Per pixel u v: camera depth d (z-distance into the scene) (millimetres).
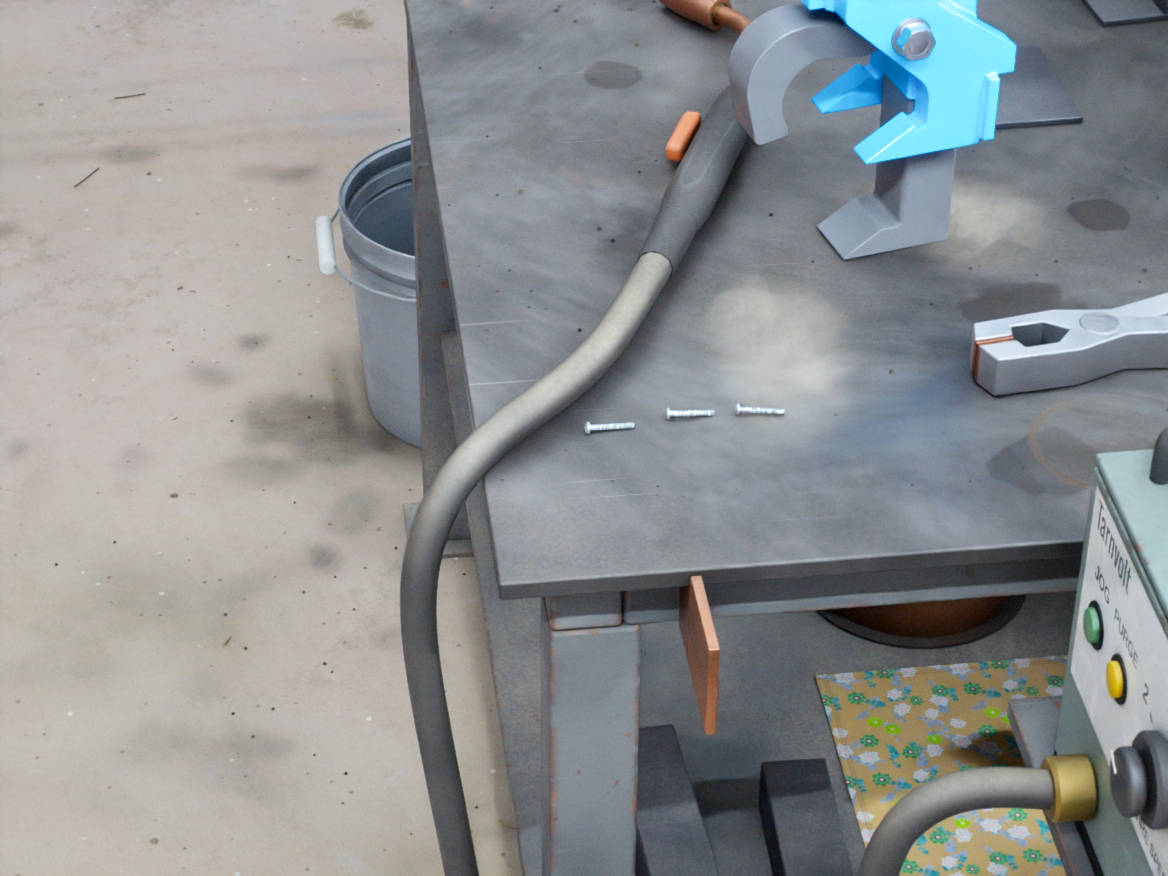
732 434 1549
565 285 1670
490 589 2377
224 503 2905
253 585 2797
